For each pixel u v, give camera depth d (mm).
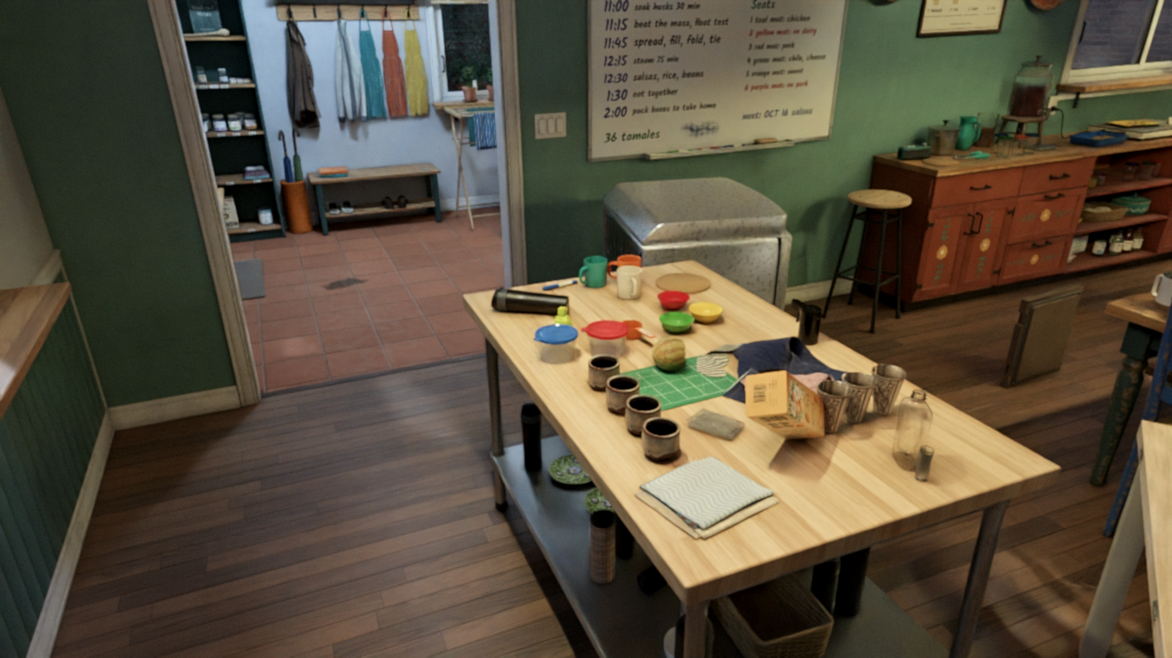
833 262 4761
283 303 4797
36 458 2438
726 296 2509
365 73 6118
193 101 3070
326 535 2729
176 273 3280
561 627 2323
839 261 4367
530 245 3888
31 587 2230
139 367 3364
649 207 3138
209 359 3468
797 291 4714
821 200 4538
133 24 2906
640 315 2366
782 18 3966
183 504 2909
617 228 3369
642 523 1433
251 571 2567
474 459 3163
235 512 2859
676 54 3804
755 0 3867
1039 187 4537
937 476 1570
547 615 2368
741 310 2397
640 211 3134
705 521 1404
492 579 2514
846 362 2053
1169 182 5004
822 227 4619
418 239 6047
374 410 3546
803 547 1370
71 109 2928
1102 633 2161
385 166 6466
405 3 6091
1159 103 5399
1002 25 4584
